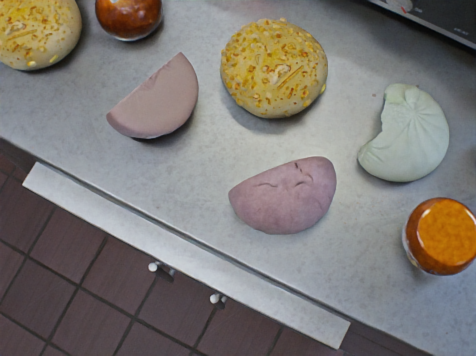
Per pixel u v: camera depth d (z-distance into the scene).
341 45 0.565
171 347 1.310
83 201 0.642
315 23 0.573
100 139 0.544
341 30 0.570
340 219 0.514
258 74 0.504
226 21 0.577
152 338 1.317
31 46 0.530
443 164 0.525
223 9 0.581
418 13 0.525
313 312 0.598
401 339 0.481
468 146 0.529
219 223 0.517
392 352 0.692
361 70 0.556
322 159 0.484
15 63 0.541
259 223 0.492
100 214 0.637
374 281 0.496
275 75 0.499
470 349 0.475
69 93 0.560
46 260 1.380
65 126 0.550
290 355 1.295
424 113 0.488
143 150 0.540
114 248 1.383
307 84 0.508
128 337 1.320
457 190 0.517
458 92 0.546
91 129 0.548
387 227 0.510
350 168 0.527
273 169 0.479
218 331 1.317
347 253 0.505
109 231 0.631
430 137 0.487
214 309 1.334
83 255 1.380
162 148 0.540
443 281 0.494
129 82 0.561
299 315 0.597
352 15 0.575
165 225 0.519
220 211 0.520
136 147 0.541
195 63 0.564
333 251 0.506
